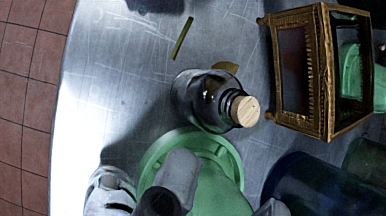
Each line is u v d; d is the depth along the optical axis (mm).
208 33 220
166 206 64
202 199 162
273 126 261
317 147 297
